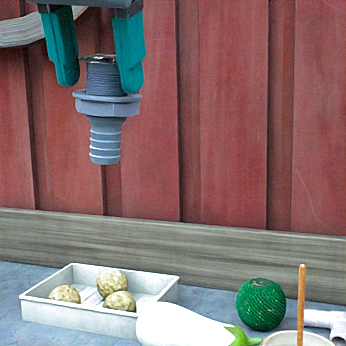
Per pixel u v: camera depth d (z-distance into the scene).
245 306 0.811
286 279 0.935
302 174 0.917
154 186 1.027
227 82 0.934
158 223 1.010
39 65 1.092
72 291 0.875
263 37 0.897
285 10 0.894
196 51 0.964
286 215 0.961
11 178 1.151
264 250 0.940
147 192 1.035
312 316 0.825
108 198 1.092
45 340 0.815
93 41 1.016
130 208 1.056
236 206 0.972
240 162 0.953
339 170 0.893
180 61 0.979
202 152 0.976
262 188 0.948
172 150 0.999
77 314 0.839
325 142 0.893
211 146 0.968
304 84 0.887
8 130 1.130
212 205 0.989
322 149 0.897
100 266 1.076
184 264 1.004
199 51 0.942
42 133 1.121
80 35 1.024
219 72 0.936
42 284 0.928
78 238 1.082
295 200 0.930
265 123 0.923
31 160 1.124
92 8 0.948
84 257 1.086
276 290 0.816
